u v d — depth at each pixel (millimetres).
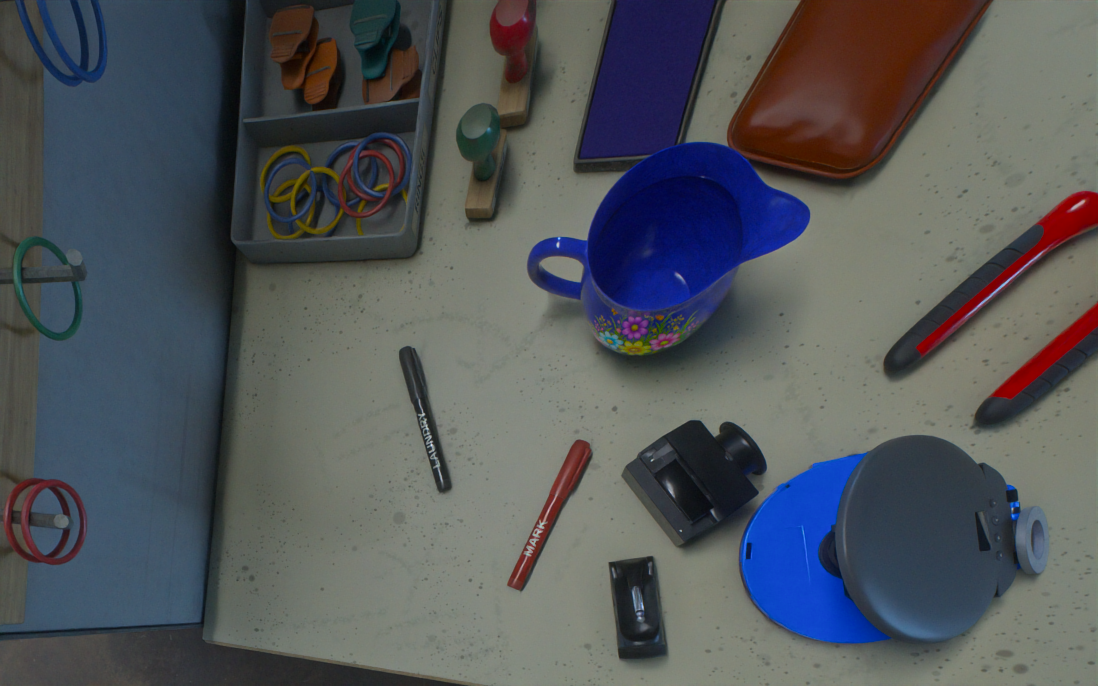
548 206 579
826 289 520
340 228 636
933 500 446
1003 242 491
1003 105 490
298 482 667
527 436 593
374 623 649
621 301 561
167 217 579
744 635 546
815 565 512
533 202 583
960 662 505
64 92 469
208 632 711
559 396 582
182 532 658
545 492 590
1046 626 491
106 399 535
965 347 497
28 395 439
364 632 652
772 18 527
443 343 613
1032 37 486
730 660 550
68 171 477
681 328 482
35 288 436
